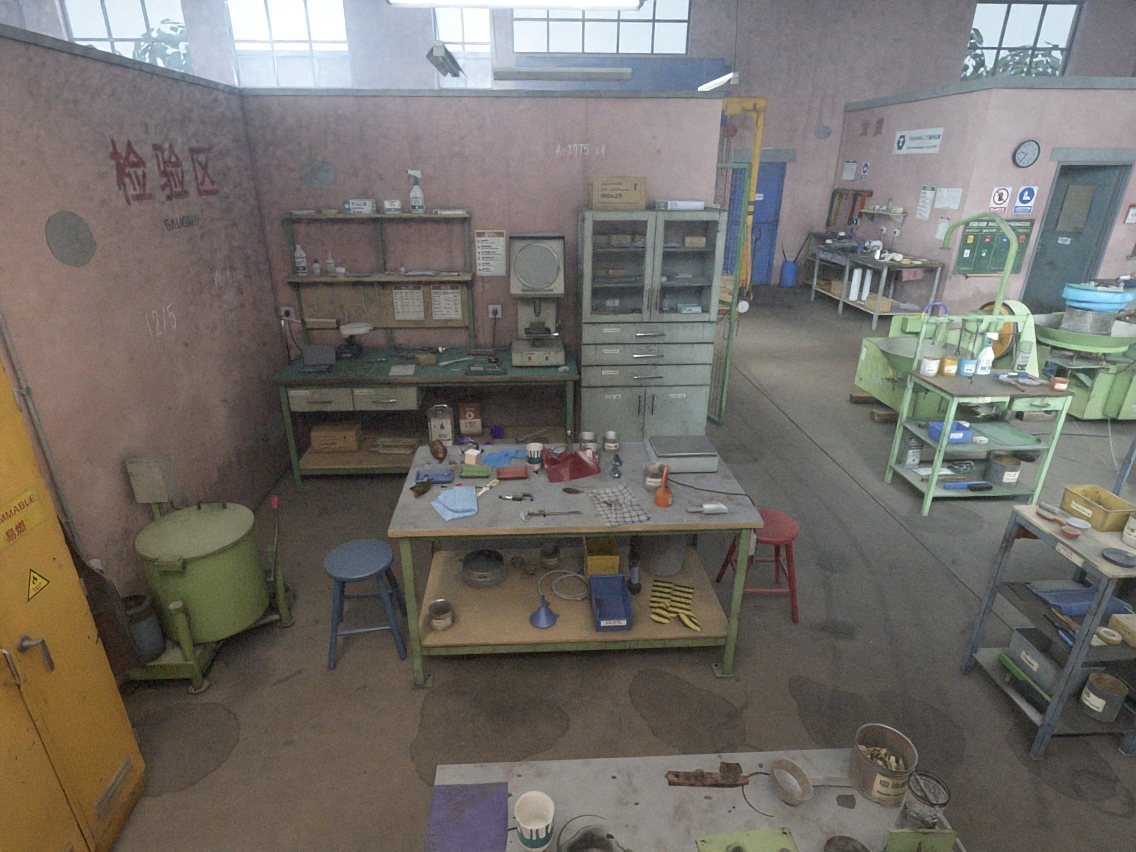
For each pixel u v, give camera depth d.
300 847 2.016
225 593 2.576
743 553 2.454
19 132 2.155
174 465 3.067
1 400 1.603
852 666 2.746
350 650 2.832
